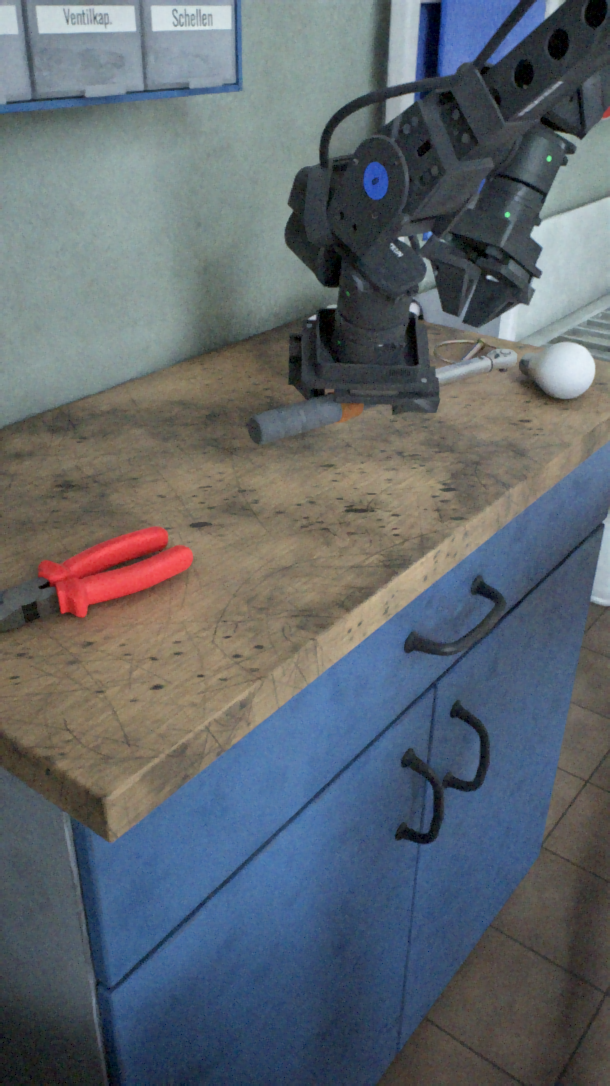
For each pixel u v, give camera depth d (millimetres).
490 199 826
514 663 1092
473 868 1230
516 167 814
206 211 1075
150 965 657
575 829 1676
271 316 1229
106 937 602
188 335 1117
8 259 890
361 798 860
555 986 1409
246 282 1169
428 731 941
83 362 1003
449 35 1189
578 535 1131
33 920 656
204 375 1074
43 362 961
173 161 1012
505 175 822
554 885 1570
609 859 1619
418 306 1372
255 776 690
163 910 647
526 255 845
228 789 665
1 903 682
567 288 1935
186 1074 755
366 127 1259
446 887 1161
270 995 838
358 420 965
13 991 744
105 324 1010
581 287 1994
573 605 1210
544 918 1513
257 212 1143
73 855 577
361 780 847
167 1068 726
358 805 860
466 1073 1293
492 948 1464
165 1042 710
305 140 1170
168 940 669
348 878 897
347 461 879
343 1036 1032
